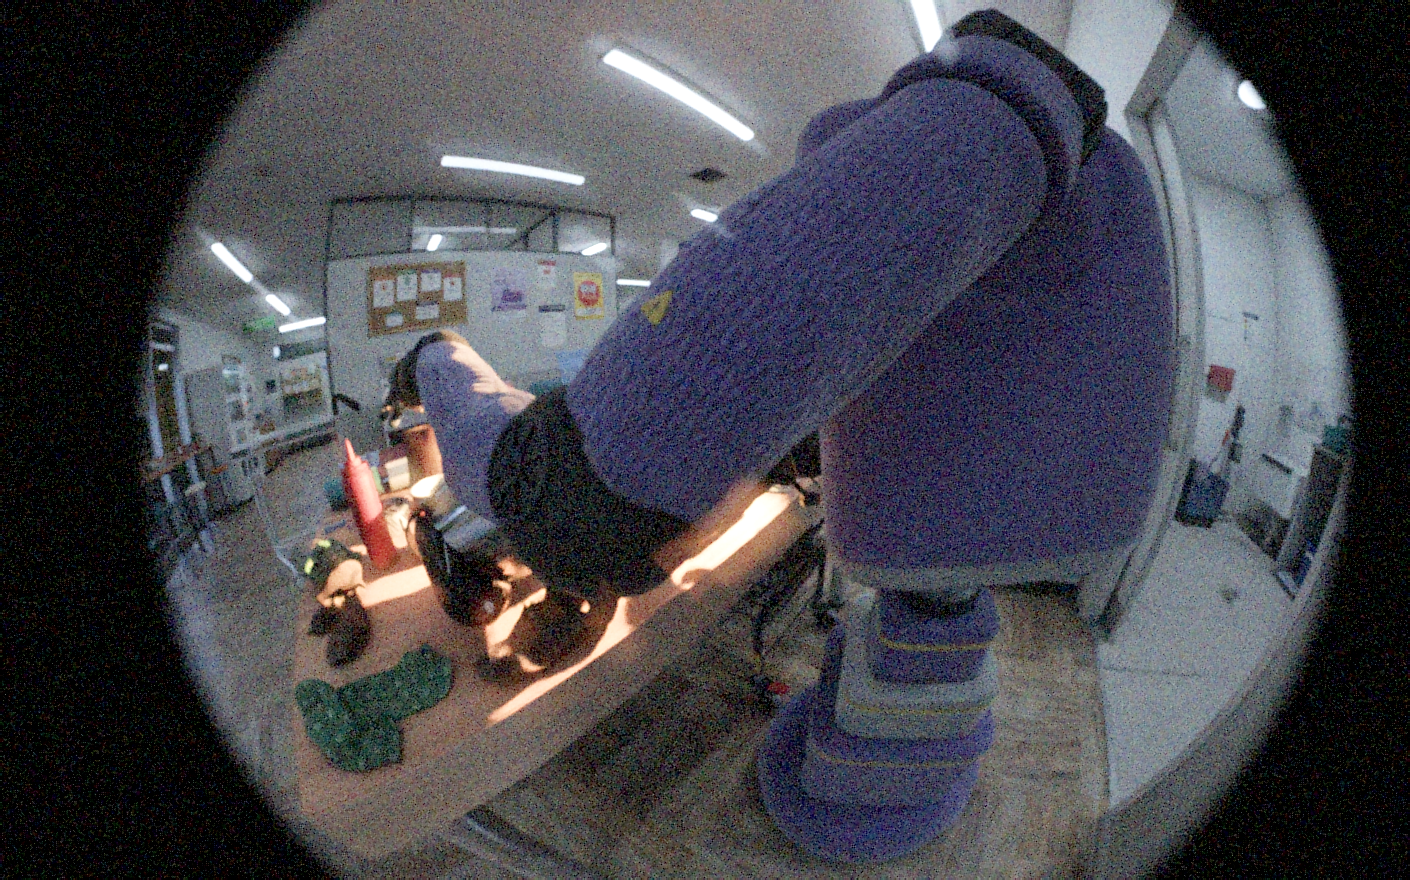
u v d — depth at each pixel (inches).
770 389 3.84
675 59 46.03
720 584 18.16
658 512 4.38
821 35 39.07
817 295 3.56
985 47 2.79
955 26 3.25
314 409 161.86
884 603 18.40
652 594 15.33
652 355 3.74
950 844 14.21
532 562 4.04
